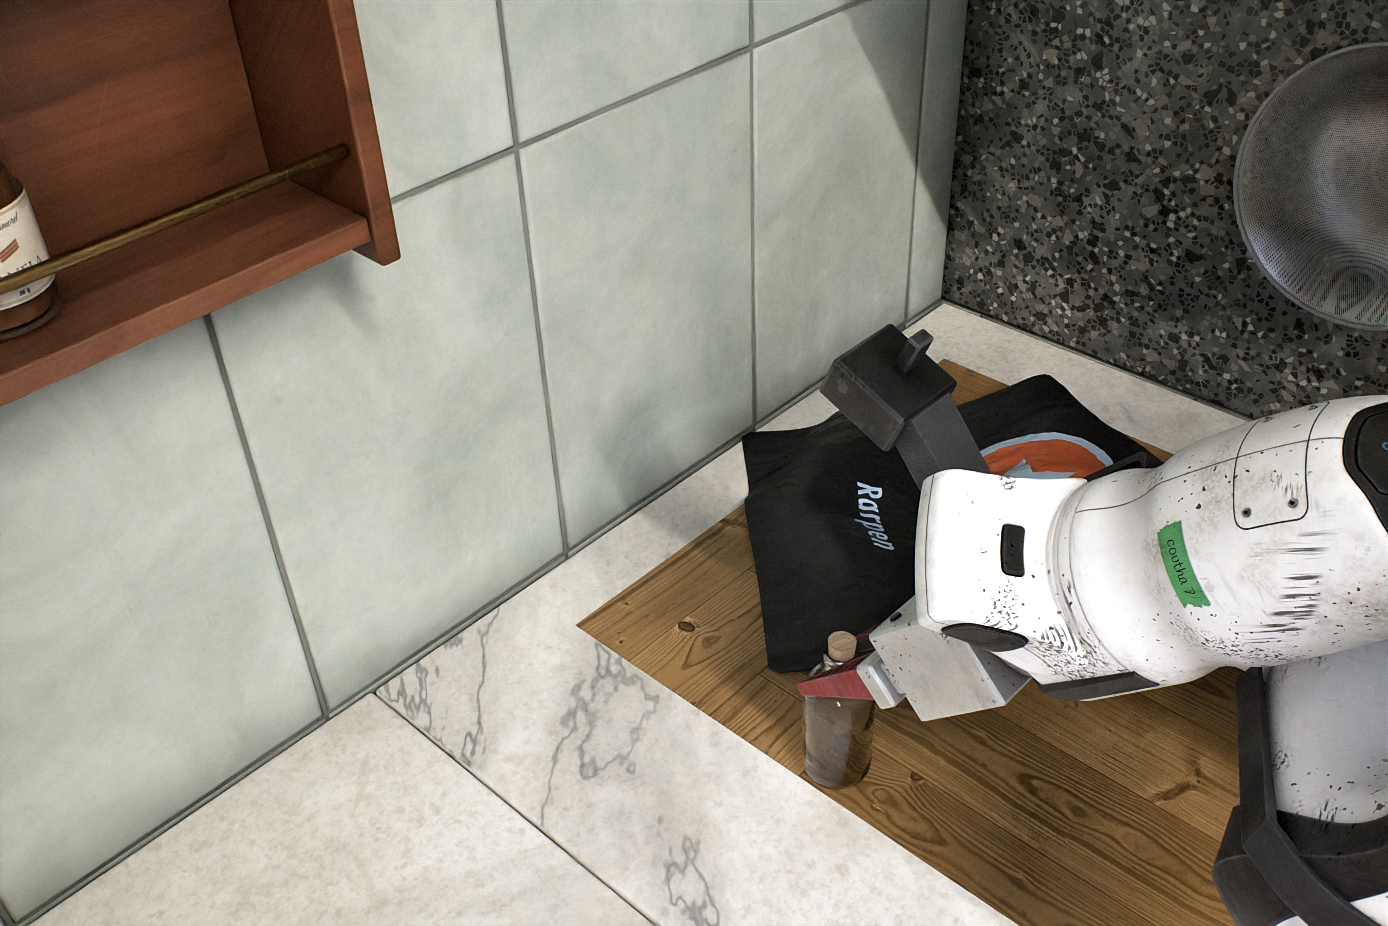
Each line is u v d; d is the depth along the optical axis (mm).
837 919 680
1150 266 1012
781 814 734
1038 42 989
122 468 632
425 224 709
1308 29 849
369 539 772
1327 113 866
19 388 490
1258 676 507
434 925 685
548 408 845
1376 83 836
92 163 555
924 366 581
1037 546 521
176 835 737
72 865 705
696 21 800
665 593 880
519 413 824
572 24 729
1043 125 1019
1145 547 480
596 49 749
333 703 804
